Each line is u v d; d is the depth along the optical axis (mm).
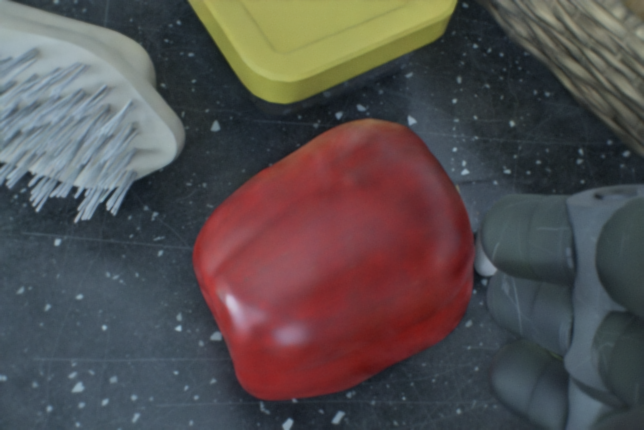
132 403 211
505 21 325
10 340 215
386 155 182
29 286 225
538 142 298
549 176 288
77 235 238
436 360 235
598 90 297
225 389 218
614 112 296
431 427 222
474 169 284
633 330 83
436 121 294
